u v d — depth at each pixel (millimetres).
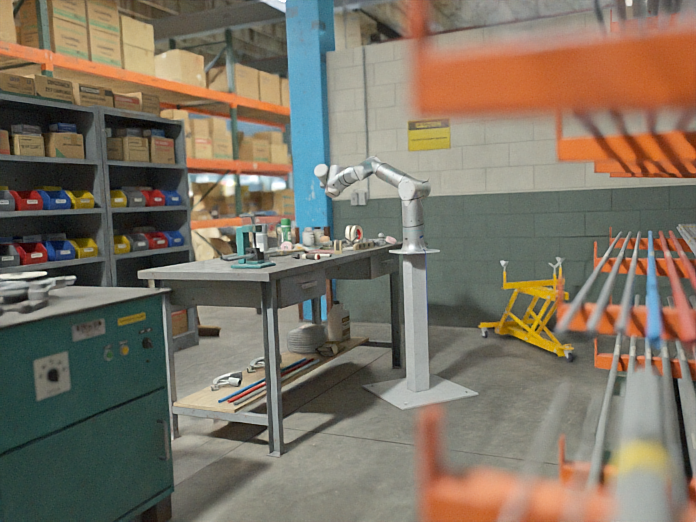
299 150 6174
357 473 2784
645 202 5062
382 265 4134
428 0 603
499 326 5271
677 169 2449
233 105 9082
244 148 9714
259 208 10795
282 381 3548
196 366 4761
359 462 2899
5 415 1810
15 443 1839
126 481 2225
